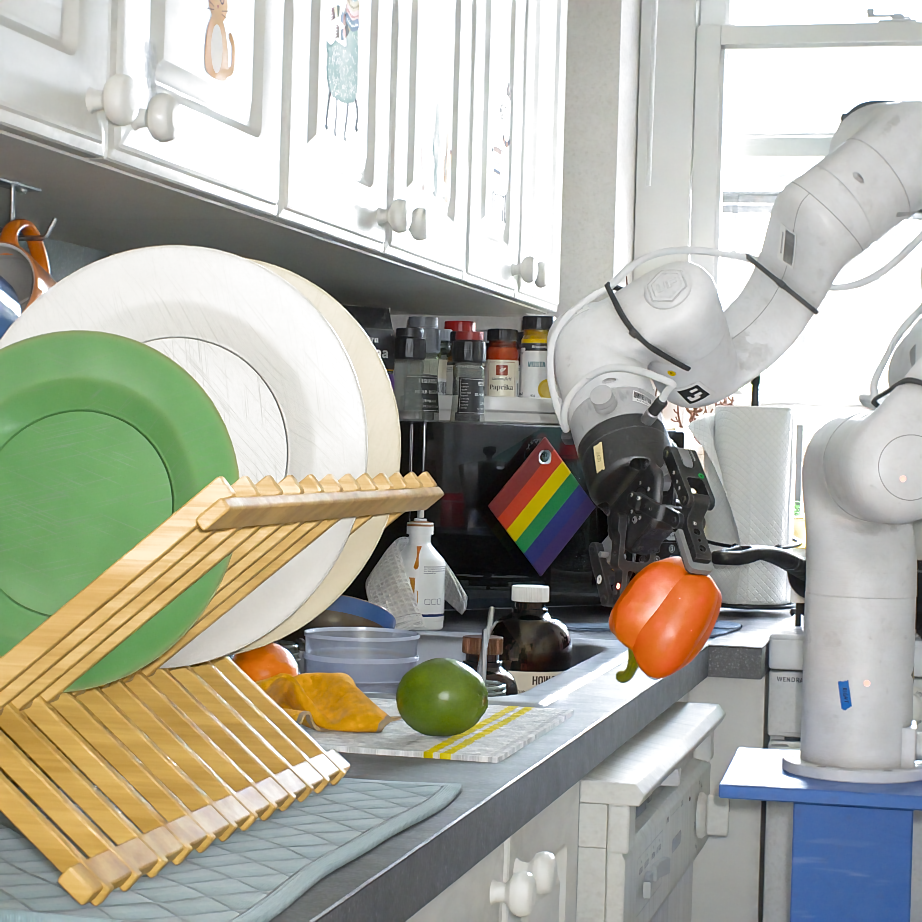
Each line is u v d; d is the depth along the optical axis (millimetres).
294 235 2016
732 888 2497
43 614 1138
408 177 2286
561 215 3096
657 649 1531
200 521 961
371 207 2139
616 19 3173
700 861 2507
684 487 1562
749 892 2492
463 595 2543
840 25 3268
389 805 1277
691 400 1750
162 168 1603
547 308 3043
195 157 1660
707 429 2887
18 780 1027
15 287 1677
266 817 1211
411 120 2287
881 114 1756
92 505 1145
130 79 1453
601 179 3179
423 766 1473
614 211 3175
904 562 1756
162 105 1518
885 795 1678
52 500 1150
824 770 1738
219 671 1331
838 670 1749
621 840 1794
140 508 1140
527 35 2835
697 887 2508
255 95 1805
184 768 1187
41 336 1157
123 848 1027
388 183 2211
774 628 2700
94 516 1144
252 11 1777
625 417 1644
